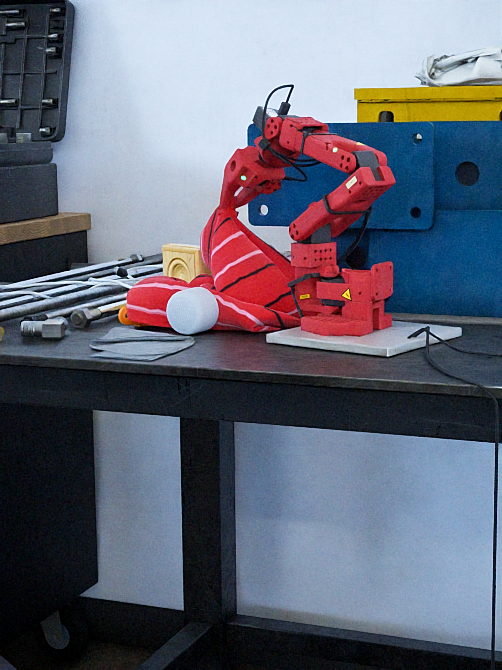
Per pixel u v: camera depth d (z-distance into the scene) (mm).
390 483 2658
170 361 1472
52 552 2700
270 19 2597
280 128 1612
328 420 1404
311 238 1601
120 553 2922
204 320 1631
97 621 2968
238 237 1714
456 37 2468
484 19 2443
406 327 1613
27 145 2577
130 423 2860
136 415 2851
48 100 2712
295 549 2761
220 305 1650
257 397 1431
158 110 2717
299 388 1410
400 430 1376
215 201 2702
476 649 2499
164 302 1684
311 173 1780
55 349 1556
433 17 2478
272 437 2739
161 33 2687
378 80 2536
